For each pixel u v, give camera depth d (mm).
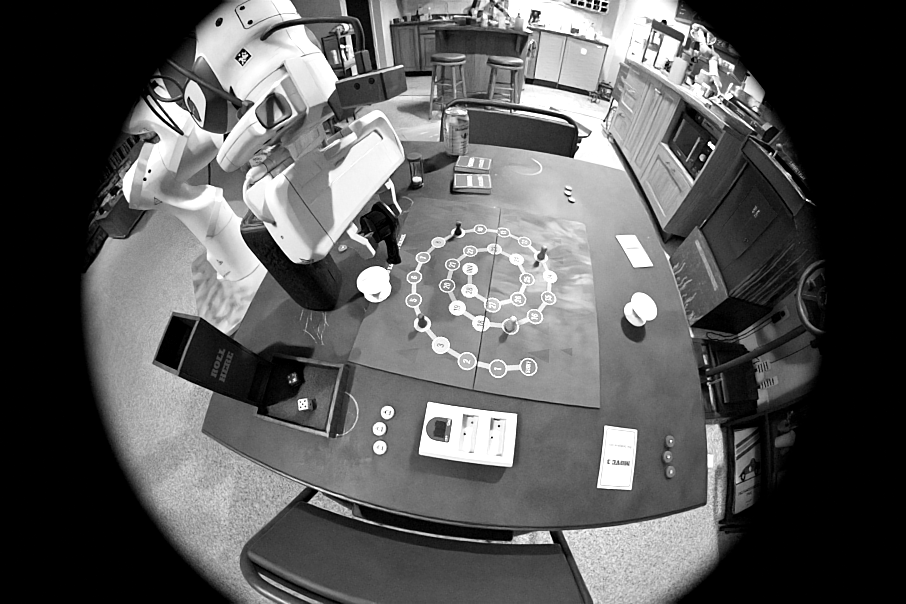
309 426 316
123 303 1239
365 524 306
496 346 383
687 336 385
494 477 292
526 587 208
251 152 148
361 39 129
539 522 258
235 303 523
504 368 365
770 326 860
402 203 554
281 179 161
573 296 427
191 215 381
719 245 975
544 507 269
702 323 1108
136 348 1048
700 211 1187
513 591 203
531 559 260
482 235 498
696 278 1137
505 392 348
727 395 879
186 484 709
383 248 485
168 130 248
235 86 134
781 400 676
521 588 207
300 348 381
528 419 330
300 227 177
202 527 614
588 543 694
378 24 2475
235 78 127
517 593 199
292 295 363
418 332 395
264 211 162
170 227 1694
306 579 176
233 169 155
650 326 398
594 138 2264
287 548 213
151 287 1319
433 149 681
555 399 340
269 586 148
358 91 152
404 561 246
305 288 347
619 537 687
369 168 248
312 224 188
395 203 300
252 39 106
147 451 733
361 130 228
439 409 314
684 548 587
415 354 377
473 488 285
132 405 846
